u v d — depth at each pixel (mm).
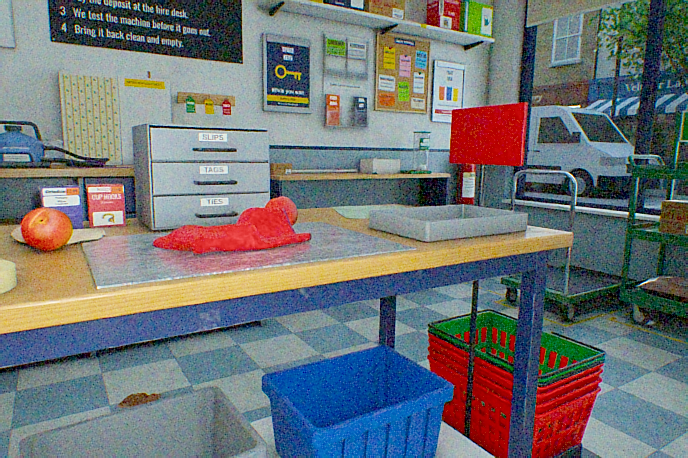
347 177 3032
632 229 2646
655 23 2995
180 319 638
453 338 1492
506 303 3036
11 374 1981
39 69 2355
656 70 3053
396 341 2395
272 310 710
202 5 2716
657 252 2985
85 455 988
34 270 651
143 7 2557
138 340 612
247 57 2901
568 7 3419
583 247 3401
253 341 2365
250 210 880
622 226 3157
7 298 529
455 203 3962
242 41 2866
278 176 2797
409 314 2799
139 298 577
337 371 1317
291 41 3012
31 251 768
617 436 1615
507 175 3953
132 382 1931
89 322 578
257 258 733
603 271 3288
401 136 3616
